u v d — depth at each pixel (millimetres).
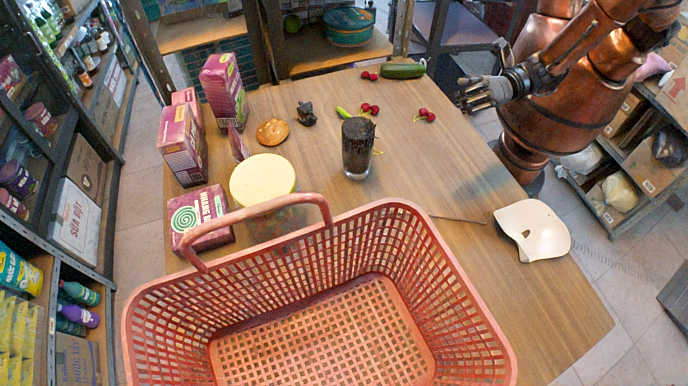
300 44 1086
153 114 2253
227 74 655
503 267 566
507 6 2489
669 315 1235
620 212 1485
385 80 943
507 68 537
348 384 430
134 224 1626
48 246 951
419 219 416
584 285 529
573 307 502
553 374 424
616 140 1525
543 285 537
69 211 1233
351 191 680
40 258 952
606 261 1519
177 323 387
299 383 430
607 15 347
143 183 1822
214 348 453
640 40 499
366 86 920
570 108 714
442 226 627
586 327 473
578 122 734
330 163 729
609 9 336
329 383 430
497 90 480
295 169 715
